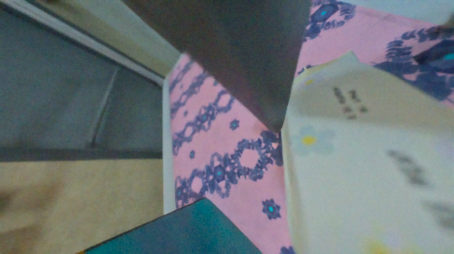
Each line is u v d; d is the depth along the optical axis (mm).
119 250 119
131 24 1083
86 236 368
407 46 132
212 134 302
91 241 370
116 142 675
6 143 411
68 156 424
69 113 586
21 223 305
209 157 287
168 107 549
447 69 112
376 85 52
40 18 367
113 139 671
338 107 58
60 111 564
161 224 161
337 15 186
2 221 289
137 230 144
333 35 182
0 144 402
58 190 375
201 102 376
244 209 200
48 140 487
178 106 479
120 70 993
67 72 679
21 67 544
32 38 639
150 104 1044
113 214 437
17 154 349
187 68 524
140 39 1193
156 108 1074
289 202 55
